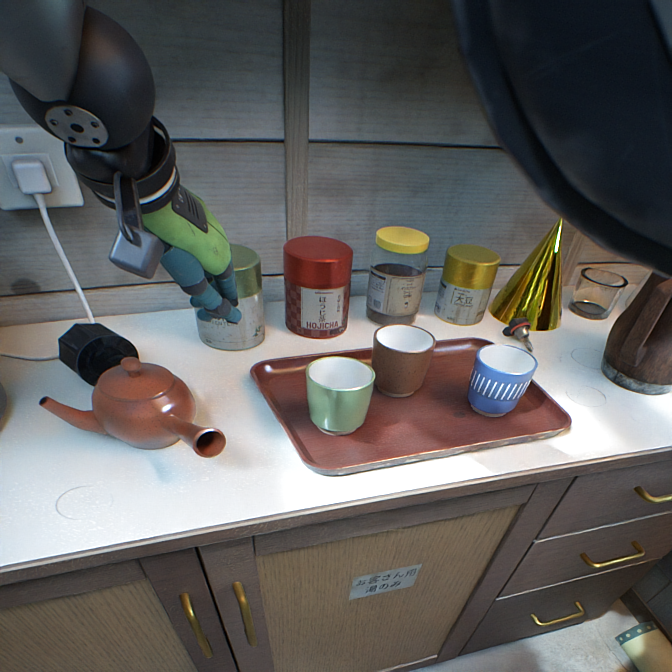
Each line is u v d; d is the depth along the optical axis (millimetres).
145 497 538
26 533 497
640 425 710
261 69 532
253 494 557
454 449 608
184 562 578
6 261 615
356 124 609
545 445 660
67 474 544
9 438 563
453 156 678
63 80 247
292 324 722
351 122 606
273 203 662
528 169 83
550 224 815
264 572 664
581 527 847
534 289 776
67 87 252
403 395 669
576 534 865
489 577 903
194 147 578
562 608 1208
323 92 569
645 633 1357
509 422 669
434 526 703
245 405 636
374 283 717
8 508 511
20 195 543
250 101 555
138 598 620
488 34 69
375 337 607
